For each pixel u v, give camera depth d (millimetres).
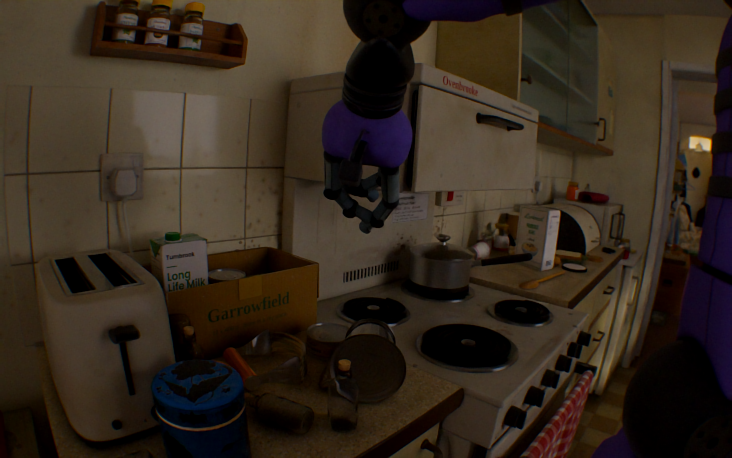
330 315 934
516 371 708
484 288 1209
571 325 931
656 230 2248
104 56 586
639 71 2222
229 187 837
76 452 346
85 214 608
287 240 939
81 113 572
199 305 616
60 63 526
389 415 544
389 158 405
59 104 537
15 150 490
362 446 470
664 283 3492
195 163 768
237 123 824
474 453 661
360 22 302
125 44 554
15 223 507
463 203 1561
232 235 861
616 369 2396
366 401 571
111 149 629
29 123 502
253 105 845
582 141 1727
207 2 714
